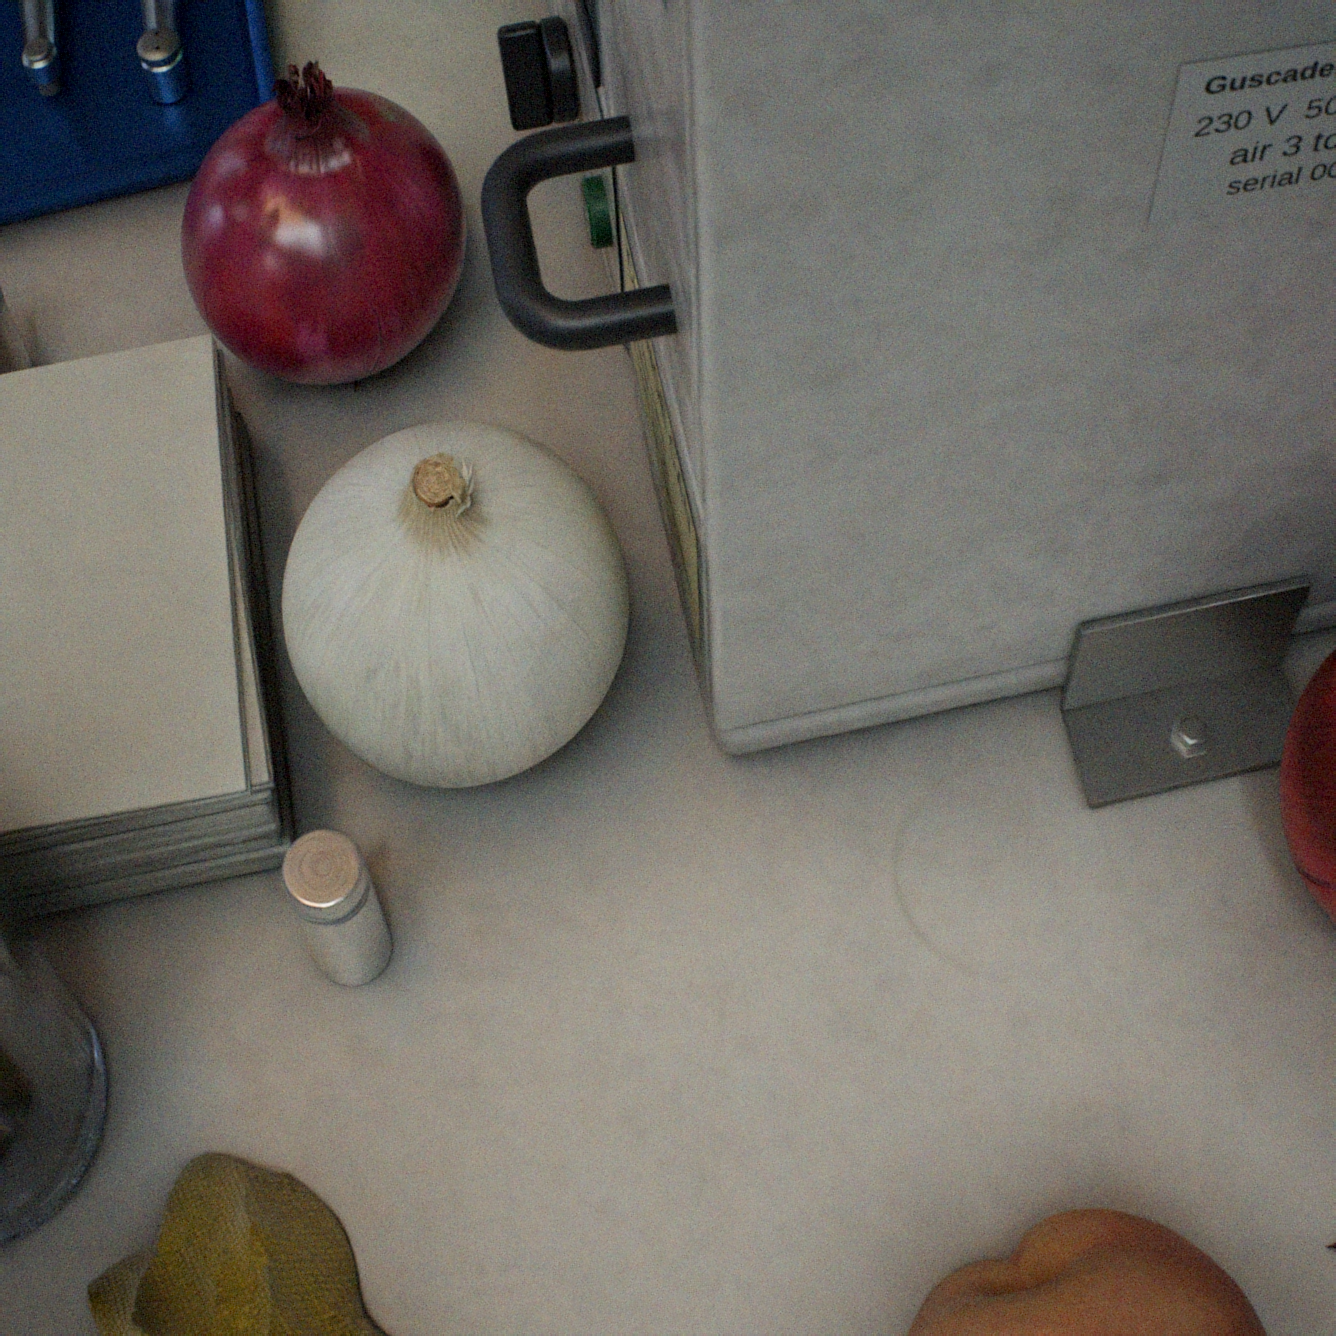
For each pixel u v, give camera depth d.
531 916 0.531
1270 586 0.523
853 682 0.521
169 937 0.531
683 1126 0.506
